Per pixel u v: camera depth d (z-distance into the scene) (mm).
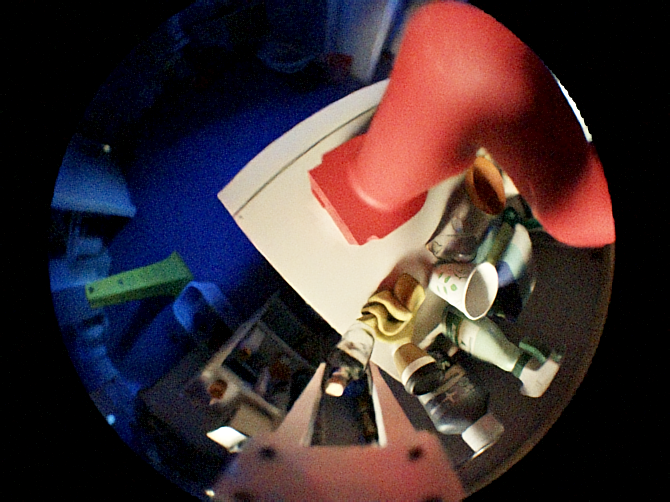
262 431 269
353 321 277
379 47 665
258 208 263
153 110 967
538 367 59
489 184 260
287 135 260
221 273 1127
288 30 610
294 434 53
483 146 51
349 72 1085
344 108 263
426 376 177
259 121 1097
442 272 240
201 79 997
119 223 1019
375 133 104
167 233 1085
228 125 1081
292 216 267
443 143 64
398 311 231
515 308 195
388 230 197
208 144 1078
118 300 439
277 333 1027
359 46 725
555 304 152
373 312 241
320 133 263
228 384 337
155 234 1075
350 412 431
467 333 203
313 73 1095
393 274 278
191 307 1046
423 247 279
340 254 272
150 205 1058
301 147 262
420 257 279
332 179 192
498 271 198
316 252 270
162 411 290
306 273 271
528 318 222
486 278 194
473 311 190
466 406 121
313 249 270
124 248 1041
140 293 636
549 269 220
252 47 1018
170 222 1084
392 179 127
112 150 696
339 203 194
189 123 1047
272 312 1021
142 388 1073
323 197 204
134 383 1055
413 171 101
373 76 1041
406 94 54
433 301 284
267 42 847
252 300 1145
